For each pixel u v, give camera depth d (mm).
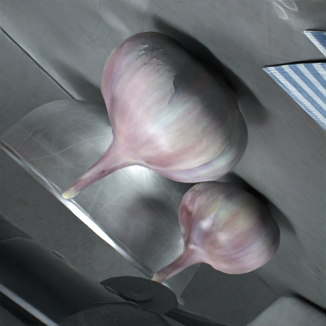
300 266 578
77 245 722
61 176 519
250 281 795
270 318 687
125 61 319
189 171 323
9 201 694
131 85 312
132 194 522
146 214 524
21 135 548
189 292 771
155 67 311
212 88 315
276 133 346
